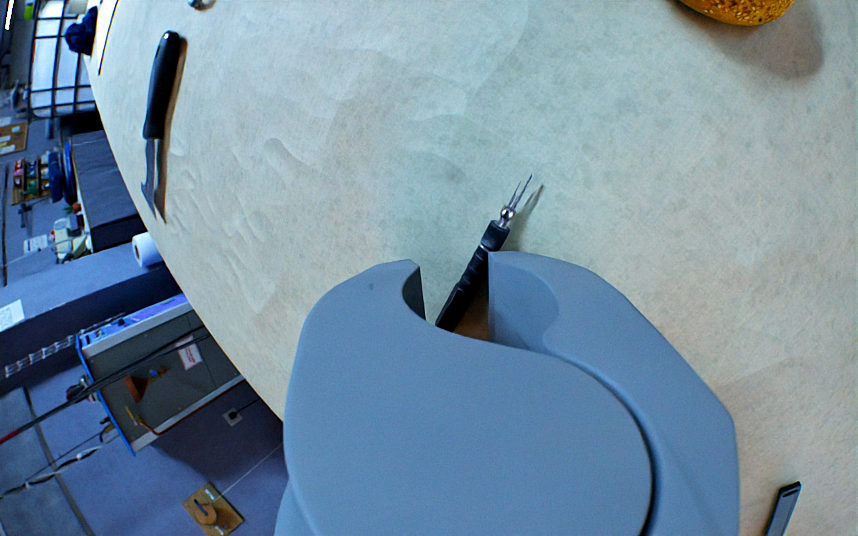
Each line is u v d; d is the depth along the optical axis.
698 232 0.100
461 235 0.146
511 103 0.118
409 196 0.151
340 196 0.170
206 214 0.247
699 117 0.087
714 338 0.106
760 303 0.093
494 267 0.106
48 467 0.563
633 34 0.087
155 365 0.924
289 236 0.199
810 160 0.066
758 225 0.086
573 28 0.097
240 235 0.227
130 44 0.277
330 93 0.153
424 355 0.053
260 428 1.516
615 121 0.103
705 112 0.085
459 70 0.122
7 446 0.425
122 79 0.312
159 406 0.906
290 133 0.173
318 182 0.174
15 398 0.590
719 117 0.083
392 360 0.052
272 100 0.172
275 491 1.298
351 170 0.161
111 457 0.875
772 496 0.099
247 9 0.160
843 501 0.063
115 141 0.376
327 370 0.050
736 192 0.088
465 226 0.144
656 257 0.111
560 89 0.108
